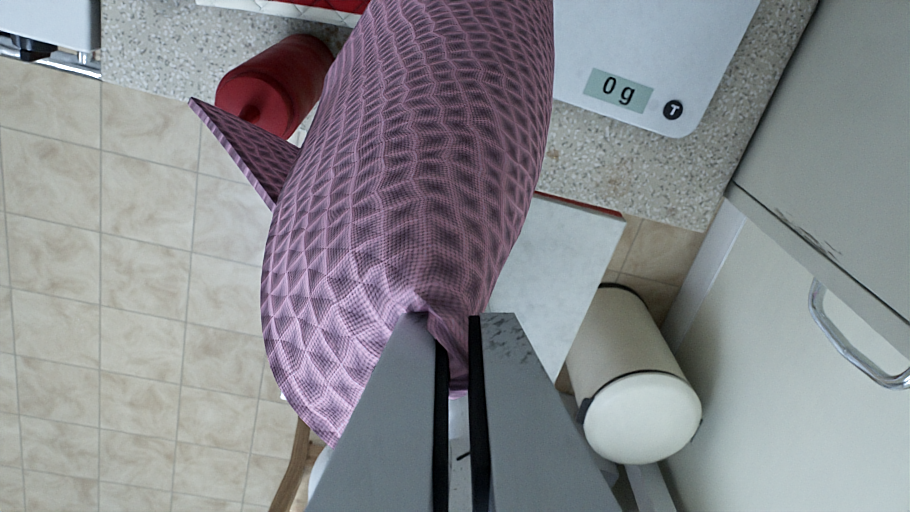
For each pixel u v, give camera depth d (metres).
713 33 0.528
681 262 1.689
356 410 0.080
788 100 0.557
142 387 1.822
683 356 1.645
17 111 1.444
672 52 0.534
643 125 0.563
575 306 0.906
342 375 0.116
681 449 1.554
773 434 1.242
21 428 1.877
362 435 0.076
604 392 1.355
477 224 0.119
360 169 0.140
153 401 1.847
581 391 1.453
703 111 0.559
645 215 0.625
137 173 1.522
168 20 0.526
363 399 0.082
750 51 0.554
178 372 1.802
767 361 1.309
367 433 0.077
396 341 0.094
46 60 0.660
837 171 0.475
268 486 2.024
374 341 0.109
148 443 1.922
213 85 0.552
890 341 0.396
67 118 1.455
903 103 0.427
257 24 0.529
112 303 1.688
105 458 1.944
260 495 2.041
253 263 1.647
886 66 0.451
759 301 1.381
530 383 0.086
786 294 1.298
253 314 1.720
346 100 0.208
